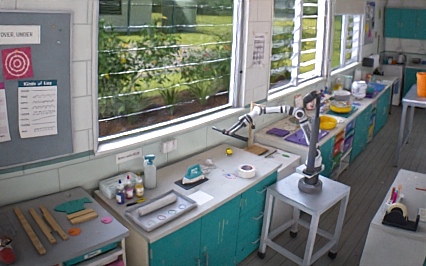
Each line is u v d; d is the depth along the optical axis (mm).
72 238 1183
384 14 6488
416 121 4873
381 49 6402
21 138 1419
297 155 2508
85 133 1701
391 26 6245
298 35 3570
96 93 1837
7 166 1350
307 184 1983
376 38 6018
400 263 1272
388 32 6284
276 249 1925
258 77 2919
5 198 1334
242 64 2783
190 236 1541
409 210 1479
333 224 2407
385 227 1369
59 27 1590
